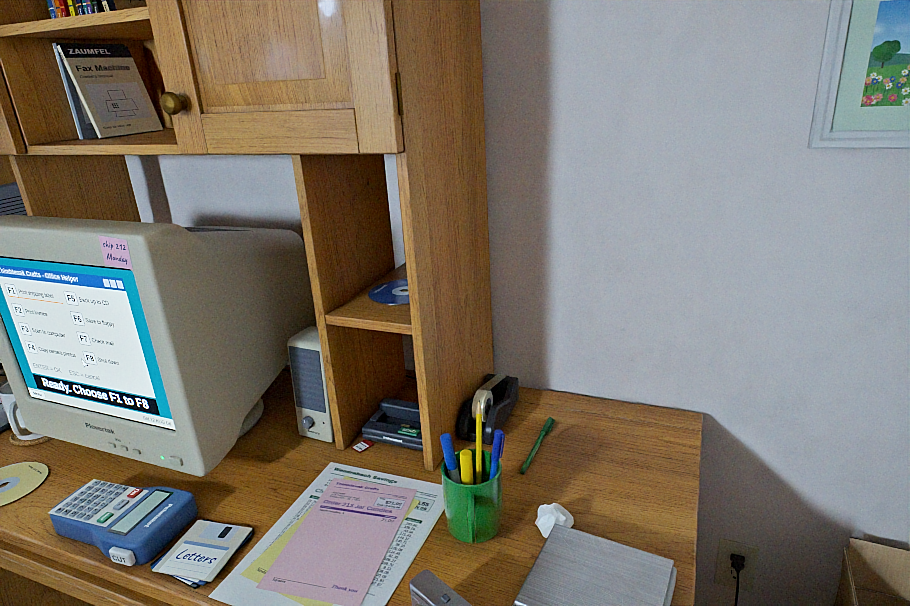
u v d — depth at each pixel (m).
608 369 1.105
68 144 1.000
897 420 0.944
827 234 0.888
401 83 0.725
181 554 0.784
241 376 0.957
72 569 0.895
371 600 0.708
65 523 0.822
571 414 1.064
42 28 0.924
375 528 0.818
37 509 0.900
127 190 1.263
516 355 1.170
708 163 0.915
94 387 0.899
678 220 0.962
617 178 0.975
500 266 1.114
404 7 0.715
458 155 0.910
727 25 0.842
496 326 1.164
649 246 0.995
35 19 1.017
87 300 0.829
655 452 0.948
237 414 0.935
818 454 1.012
